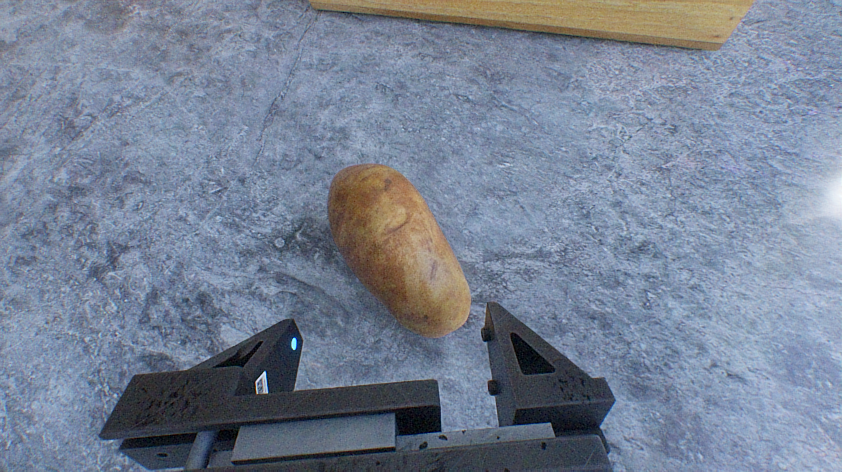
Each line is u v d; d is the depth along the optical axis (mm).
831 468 152
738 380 169
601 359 182
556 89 244
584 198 214
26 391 230
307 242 235
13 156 315
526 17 253
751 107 216
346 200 181
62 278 258
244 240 243
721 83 225
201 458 90
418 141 248
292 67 296
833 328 170
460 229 220
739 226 193
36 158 309
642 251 197
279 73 296
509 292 201
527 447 83
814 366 166
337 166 252
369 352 203
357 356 203
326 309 216
